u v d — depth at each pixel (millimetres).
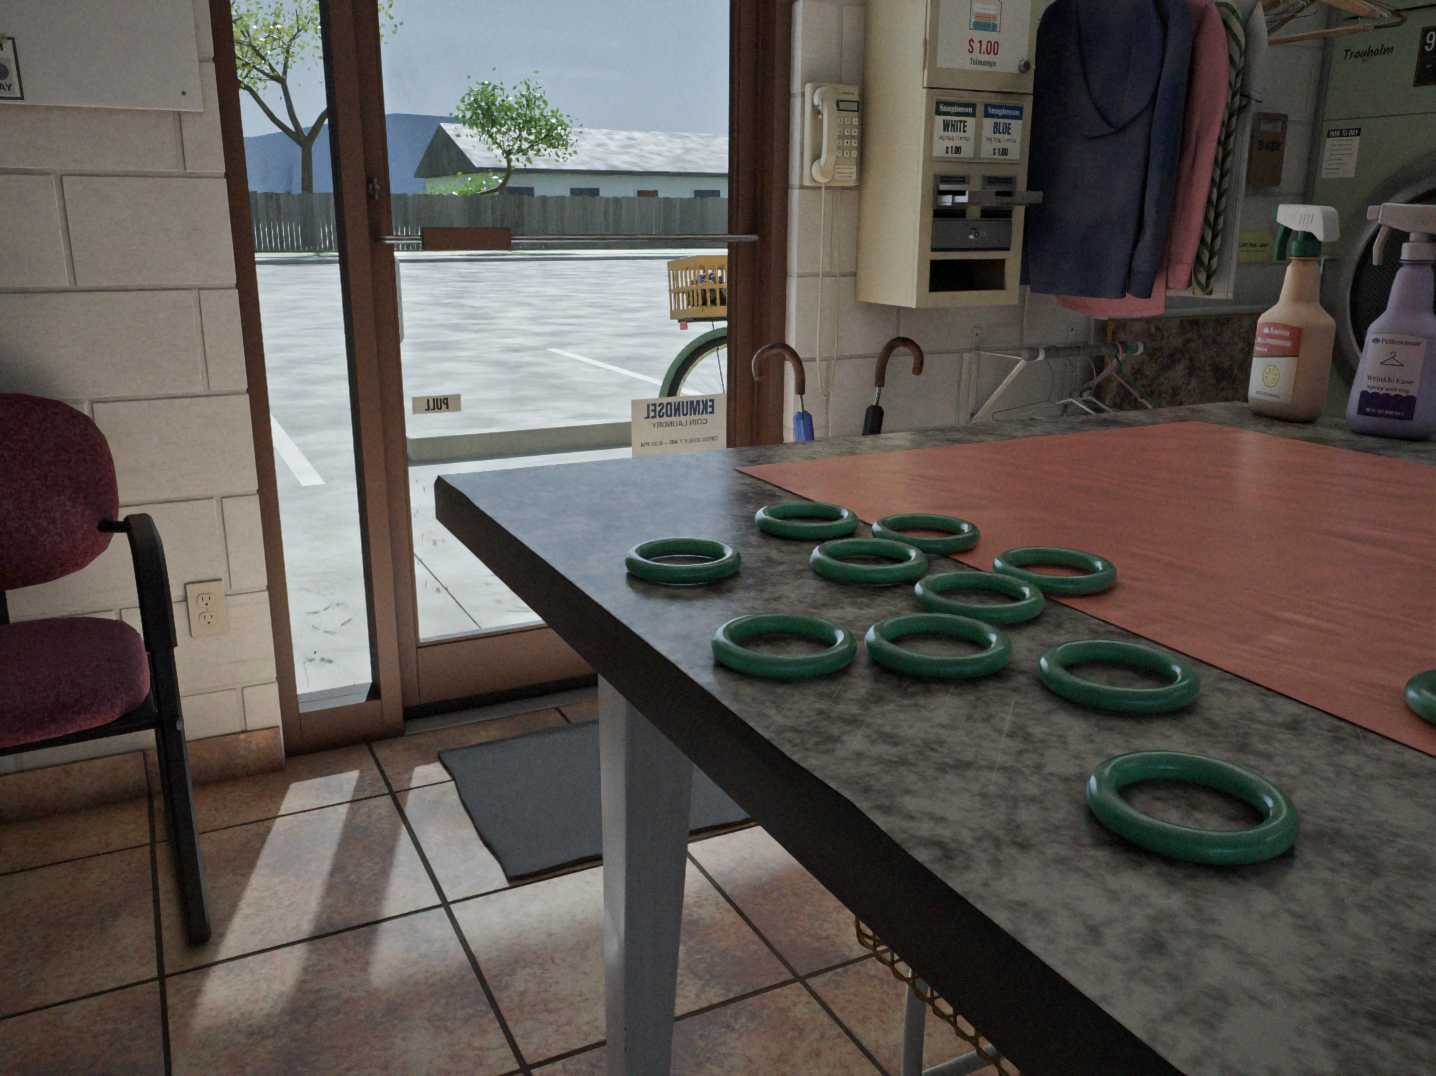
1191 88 2523
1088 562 821
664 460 1208
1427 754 554
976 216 2655
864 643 675
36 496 2031
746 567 842
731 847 2185
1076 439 1327
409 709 2702
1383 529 949
